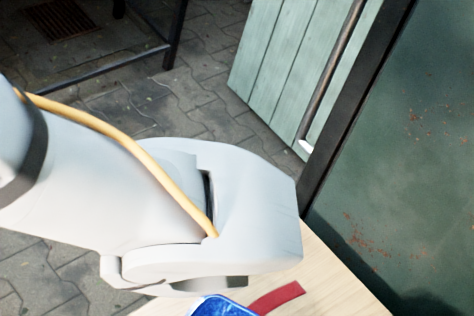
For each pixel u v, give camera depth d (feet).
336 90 7.202
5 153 1.083
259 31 7.723
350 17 3.258
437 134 3.056
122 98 8.022
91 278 6.444
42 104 1.286
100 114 7.778
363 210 3.573
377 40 3.119
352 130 3.422
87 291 6.351
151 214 1.338
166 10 9.256
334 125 3.514
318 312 3.269
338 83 7.146
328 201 3.745
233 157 1.517
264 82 7.981
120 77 8.231
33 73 7.926
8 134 1.103
